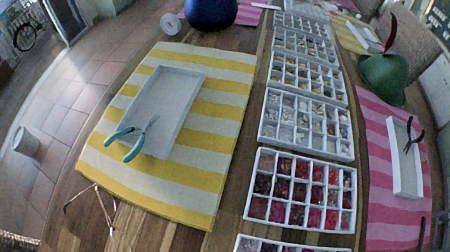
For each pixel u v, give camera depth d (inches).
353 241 9.31
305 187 11.19
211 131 13.48
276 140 12.26
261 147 11.99
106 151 12.64
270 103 13.86
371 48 19.92
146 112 14.19
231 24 20.00
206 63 17.14
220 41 19.17
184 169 12.11
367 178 11.53
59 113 50.68
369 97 15.60
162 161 12.37
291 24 20.84
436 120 48.27
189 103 14.03
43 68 67.22
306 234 9.94
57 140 45.35
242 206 10.99
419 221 8.77
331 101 14.43
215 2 16.29
